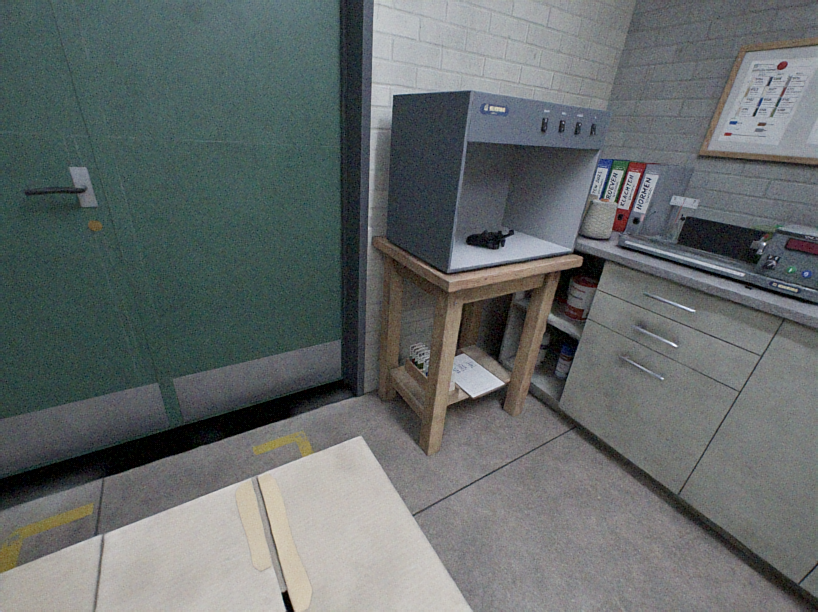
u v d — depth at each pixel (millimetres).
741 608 1148
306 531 535
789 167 1457
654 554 1282
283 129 1366
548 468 1585
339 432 1687
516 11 1492
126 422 1508
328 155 1490
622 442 1566
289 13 1232
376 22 1241
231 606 448
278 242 1530
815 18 1336
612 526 1365
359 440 697
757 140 1513
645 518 1404
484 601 1117
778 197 1499
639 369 1450
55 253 1173
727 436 1237
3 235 1094
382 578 486
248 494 580
